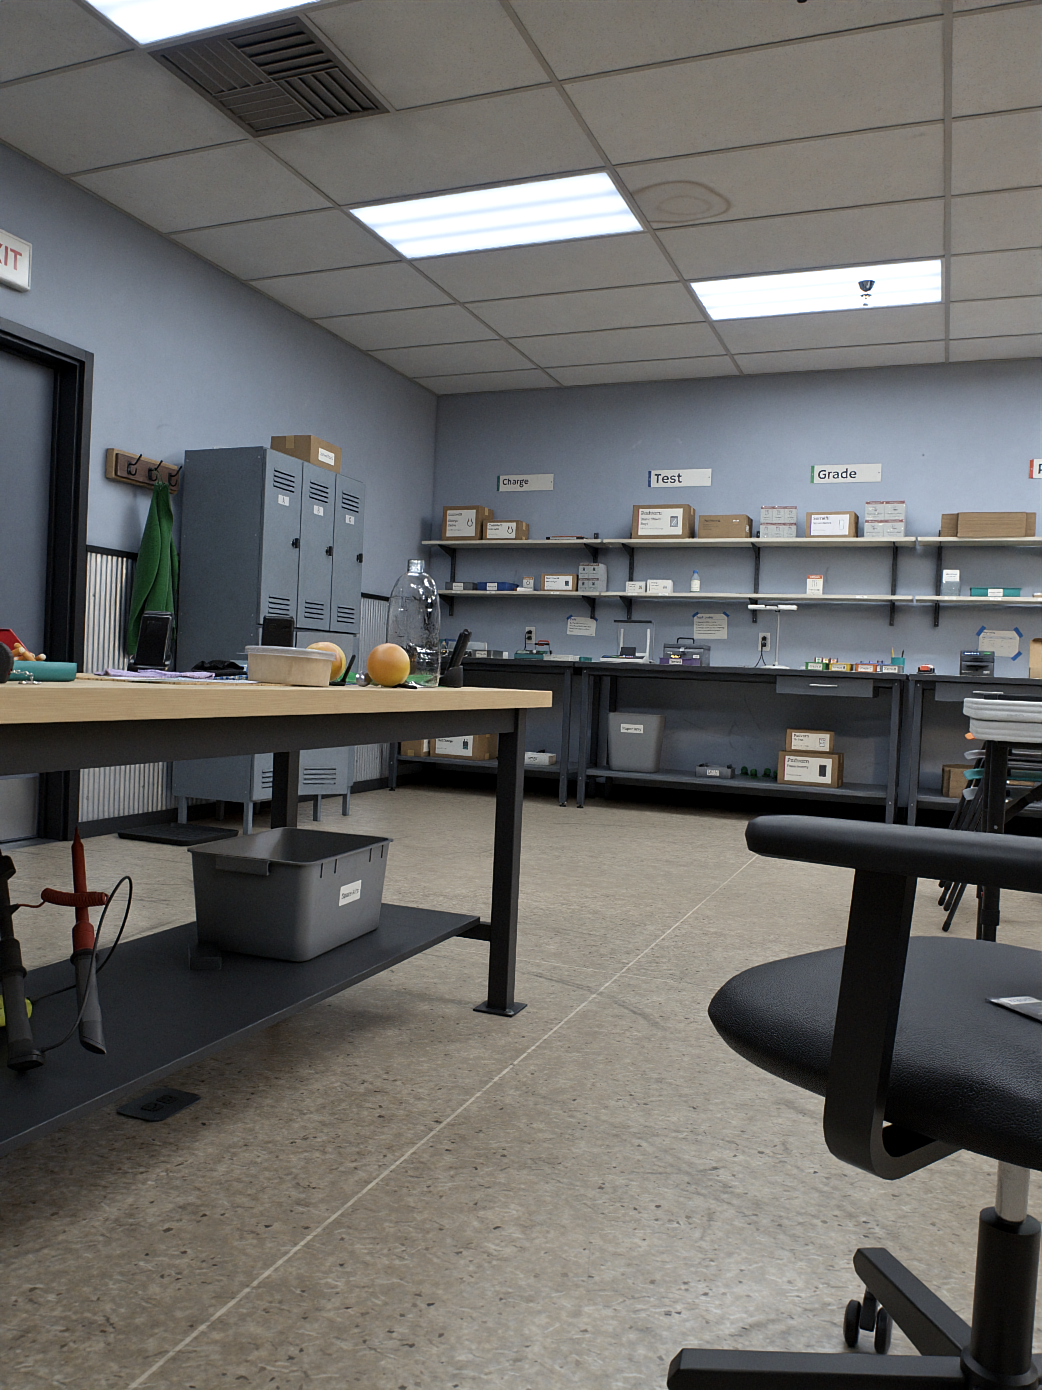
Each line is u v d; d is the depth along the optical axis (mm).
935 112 3543
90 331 4498
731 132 3747
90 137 3968
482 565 7415
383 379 6825
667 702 6918
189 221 4711
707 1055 2239
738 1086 2071
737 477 6736
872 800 6435
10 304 4106
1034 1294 960
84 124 3870
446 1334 1247
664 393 6913
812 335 5890
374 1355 1201
